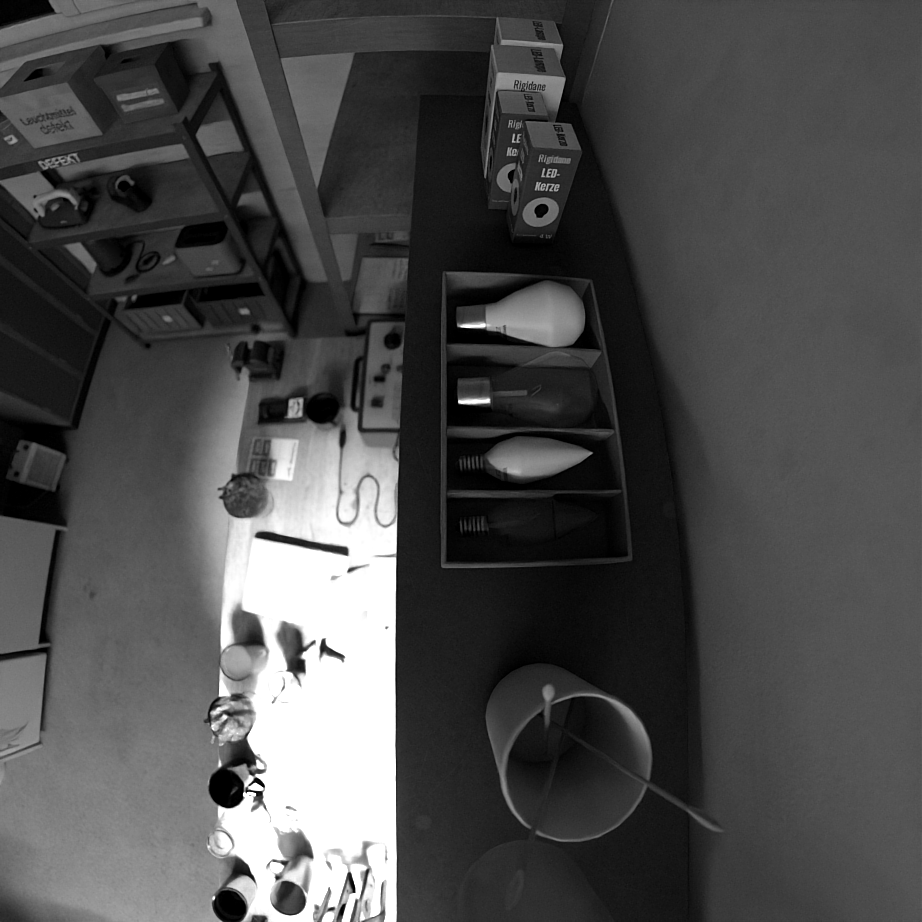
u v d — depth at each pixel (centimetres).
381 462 96.7
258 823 72.4
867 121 13.3
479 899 21.6
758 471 22.9
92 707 152.8
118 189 119.0
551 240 36.4
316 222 71.3
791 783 17.4
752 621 22.5
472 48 42.1
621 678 26.2
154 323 191.9
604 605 27.7
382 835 72.6
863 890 12.3
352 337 106.3
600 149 44.1
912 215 12.3
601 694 17.9
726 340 25.6
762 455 22.5
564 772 22.1
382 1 39.9
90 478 185.3
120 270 160.4
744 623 23.2
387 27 39.6
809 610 18.1
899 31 11.2
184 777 146.4
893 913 10.9
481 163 40.6
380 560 89.9
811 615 18.0
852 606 15.6
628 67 34.4
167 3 87.2
